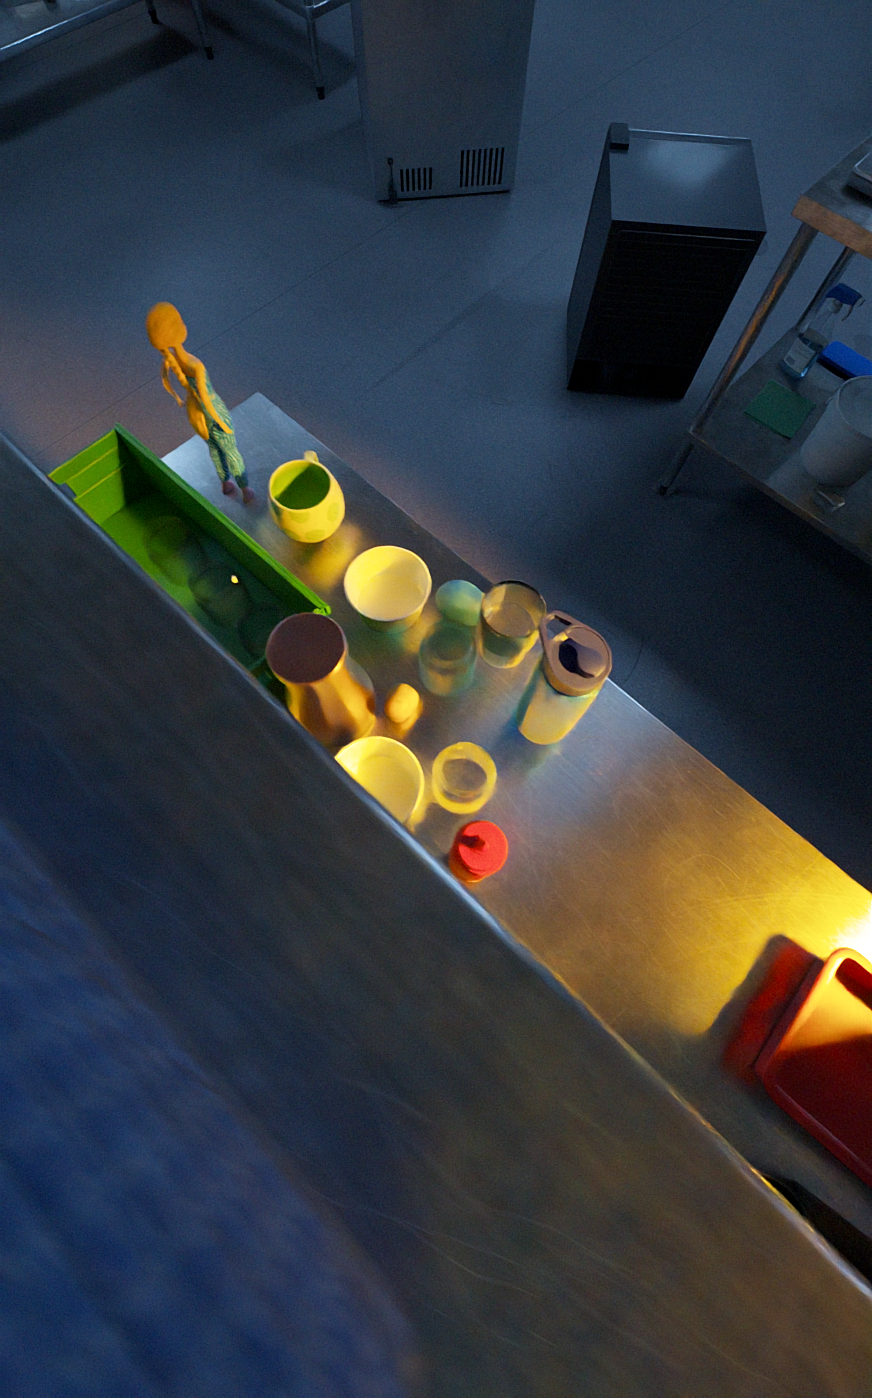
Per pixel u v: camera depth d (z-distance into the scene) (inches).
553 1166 3.92
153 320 24.16
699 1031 25.86
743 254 65.83
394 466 79.62
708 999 26.31
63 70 108.57
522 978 4.31
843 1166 24.31
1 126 102.43
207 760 4.80
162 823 4.62
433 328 88.65
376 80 83.40
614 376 82.63
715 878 28.12
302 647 23.06
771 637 72.28
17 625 5.16
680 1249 3.79
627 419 83.58
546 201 99.52
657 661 70.74
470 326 89.00
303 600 28.29
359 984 4.26
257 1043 4.12
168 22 114.94
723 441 69.08
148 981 4.23
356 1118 3.98
